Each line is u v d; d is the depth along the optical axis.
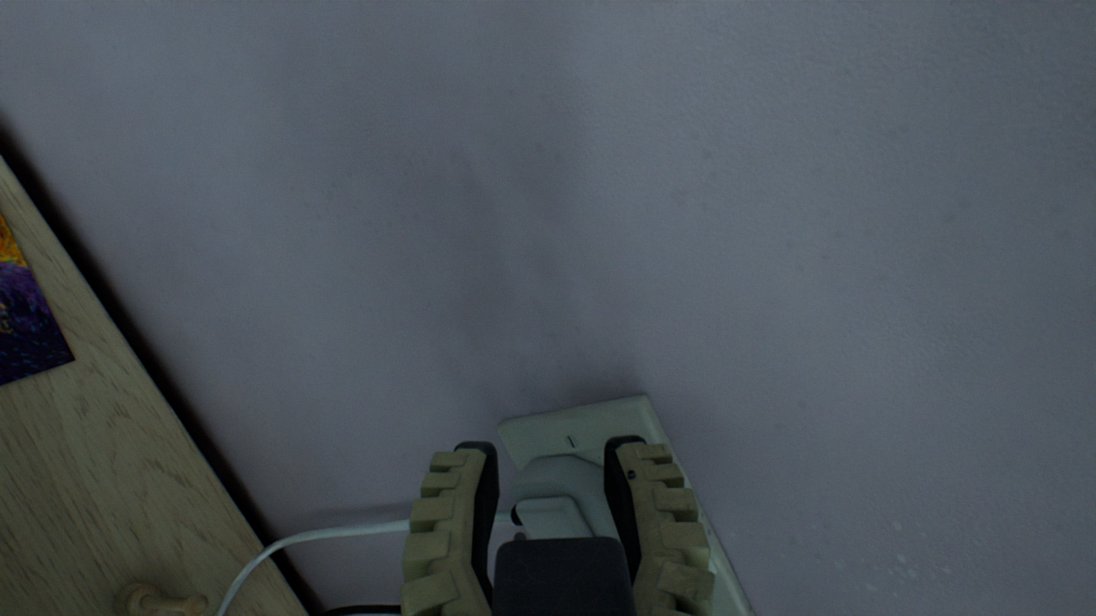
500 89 0.237
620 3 0.202
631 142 0.220
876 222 0.191
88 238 0.459
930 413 0.208
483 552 0.165
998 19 0.158
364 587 0.476
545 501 0.269
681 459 0.269
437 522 0.169
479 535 0.166
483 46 0.233
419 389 0.340
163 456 0.454
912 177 0.182
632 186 0.227
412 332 0.322
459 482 0.185
